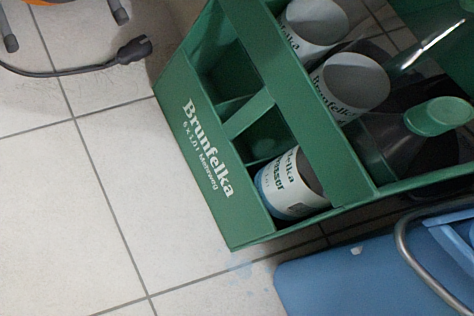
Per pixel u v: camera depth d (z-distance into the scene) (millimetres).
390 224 663
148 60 726
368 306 478
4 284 599
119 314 597
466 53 481
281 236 646
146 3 762
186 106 628
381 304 463
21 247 616
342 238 651
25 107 686
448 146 656
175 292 611
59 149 667
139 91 707
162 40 740
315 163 444
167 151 677
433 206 429
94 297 602
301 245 644
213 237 639
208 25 573
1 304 591
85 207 641
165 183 661
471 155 653
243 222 581
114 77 712
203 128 605
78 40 730
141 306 602
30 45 721
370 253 462
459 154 655
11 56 712
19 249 615
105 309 598
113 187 654
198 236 638
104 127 684
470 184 657
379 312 468
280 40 442
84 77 709
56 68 711
